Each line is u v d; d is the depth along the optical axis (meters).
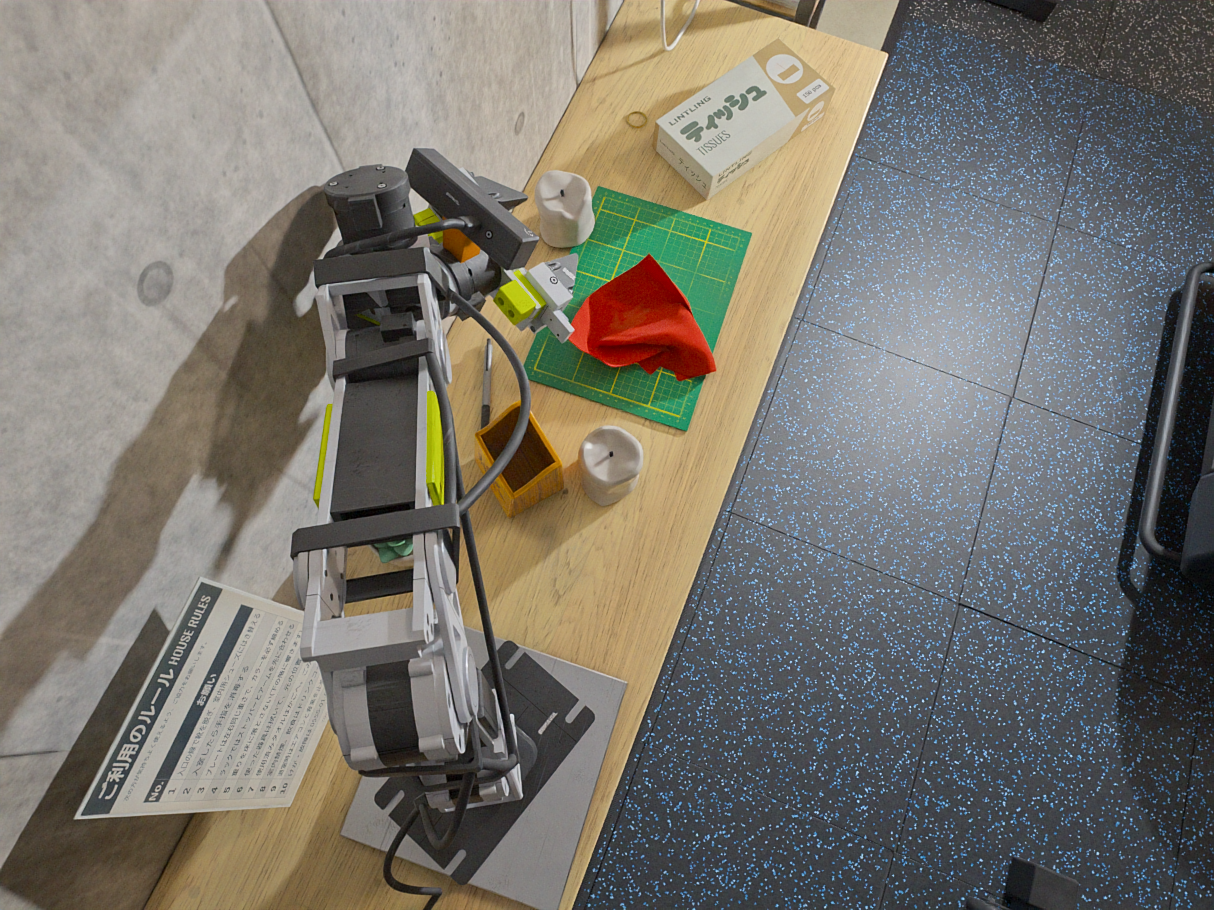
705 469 0.911
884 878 1.407
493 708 0.596
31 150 0.353
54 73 0.349
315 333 0.657
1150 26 2.065
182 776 0.619
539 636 0.847
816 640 1.536
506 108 0.871
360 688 0.425
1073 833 1.434
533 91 0.932
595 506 0.894
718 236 1.010
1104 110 1.972
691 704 1.493
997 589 1.576
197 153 0.450
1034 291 1.799
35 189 0.362
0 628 0.444
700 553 0.879
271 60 0.480
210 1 0.418
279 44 0.481
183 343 0.502
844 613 1.554
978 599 1.569
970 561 1.593
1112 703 1.509
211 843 0.776
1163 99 1.987
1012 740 1.484
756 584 1.569
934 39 2.035
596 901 1.383
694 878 1.398
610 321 0.966
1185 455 1.677
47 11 0.335
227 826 0.781
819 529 1.608
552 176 0.949
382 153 0.650
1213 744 1.489
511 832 0.774
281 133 0.515
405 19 0.606
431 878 0.770
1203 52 2.040
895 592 1.570
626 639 0.847
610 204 1.022
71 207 0.384
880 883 1.401
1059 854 1.422
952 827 1.433
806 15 1.154
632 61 1.104
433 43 0.662
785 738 1.477
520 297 0.656
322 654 0.384
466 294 0.642
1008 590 1.576
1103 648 1.542
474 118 0.800
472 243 0.625
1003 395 1.714
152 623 0.589
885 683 1.513
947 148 1.924
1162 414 1.620
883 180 1.890
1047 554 1.601
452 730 0.429
